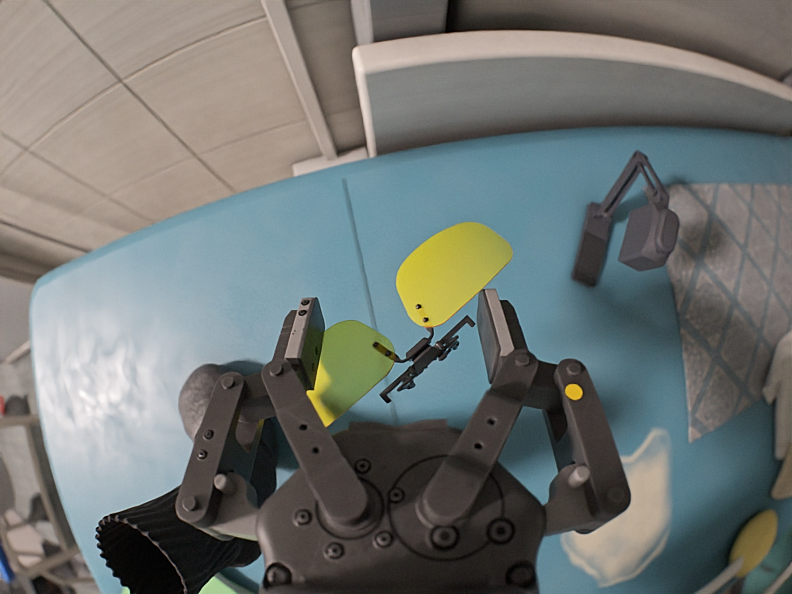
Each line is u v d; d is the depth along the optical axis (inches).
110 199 19.38
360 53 8.53
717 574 8.63
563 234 11.56
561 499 3.41
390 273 11.57
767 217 11.28
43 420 11.16
